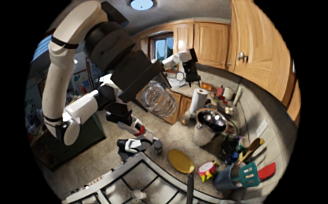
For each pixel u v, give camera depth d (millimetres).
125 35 88
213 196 159
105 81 427
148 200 187
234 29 263
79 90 2290
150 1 405
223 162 316
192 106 699
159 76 186
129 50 111
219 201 116
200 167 315
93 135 1120
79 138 859
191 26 787
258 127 242
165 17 967
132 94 148
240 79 890
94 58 82
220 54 777
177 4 491
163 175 303
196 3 371
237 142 324
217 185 189
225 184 149
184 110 1365
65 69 55
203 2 299
